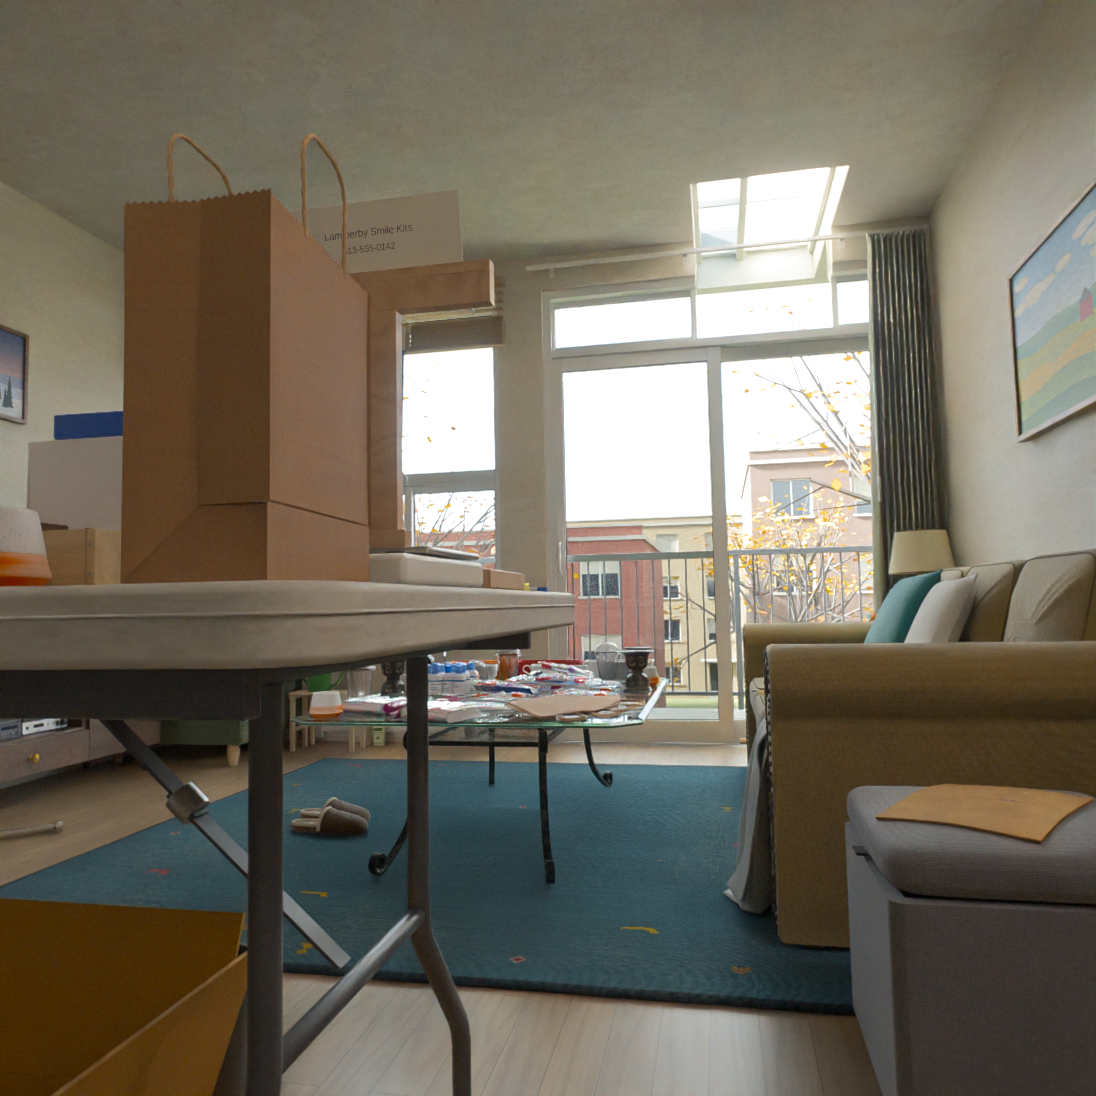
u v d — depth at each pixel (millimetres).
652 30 2736
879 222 4155
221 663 394
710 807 2911
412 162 3520
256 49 2791
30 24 2651
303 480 469
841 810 1704
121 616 403
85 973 868
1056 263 2565
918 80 3029
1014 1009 1007
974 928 1021
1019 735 1646
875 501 3972
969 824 1112
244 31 2703
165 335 441
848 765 1707
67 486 878
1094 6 2313
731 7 2637
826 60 2906
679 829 2637
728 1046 1360
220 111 3133
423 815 917
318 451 491
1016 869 1017
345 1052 1364
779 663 1729
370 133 3299
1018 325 2899
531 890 2101
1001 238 3106
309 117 3183
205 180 3633
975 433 3493
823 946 1726
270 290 431
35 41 2730
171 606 400
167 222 445
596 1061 1323
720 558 4248
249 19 2648
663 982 1567
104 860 2411
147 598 403
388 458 844
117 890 2163
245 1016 1026
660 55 2862
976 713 1659
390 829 2705
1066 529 2618
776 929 1726
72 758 3346
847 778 1706
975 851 1039
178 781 821
